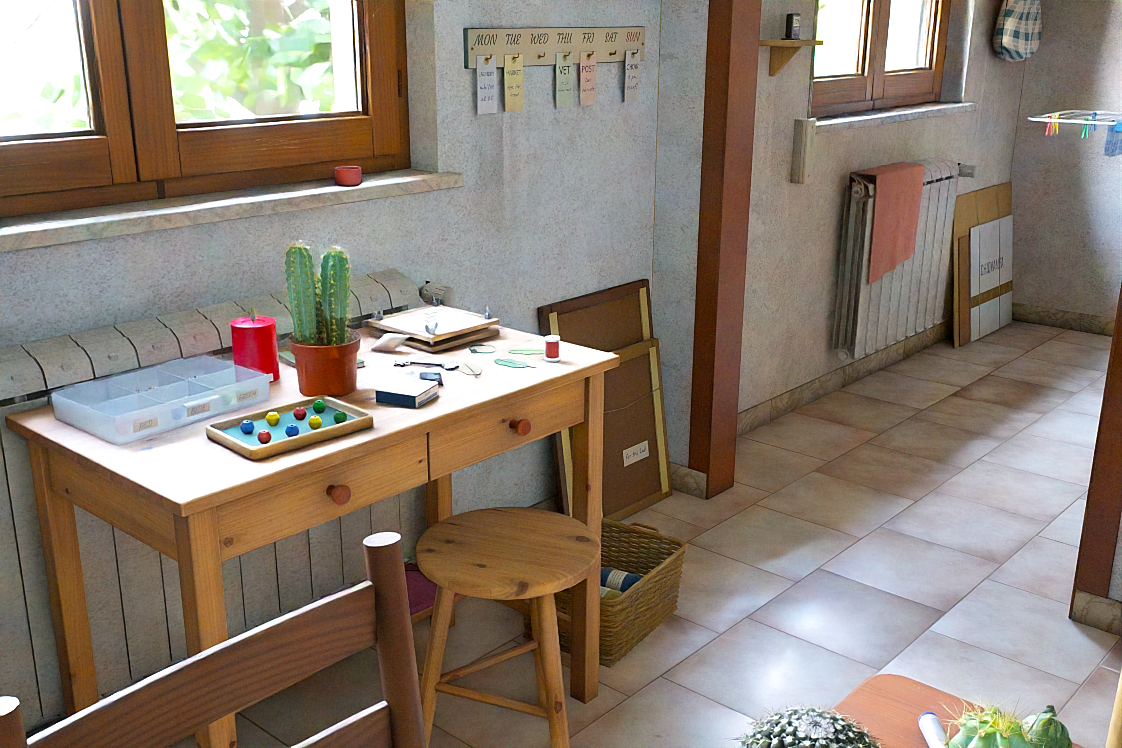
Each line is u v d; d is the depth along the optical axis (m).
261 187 2.308
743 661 2.459
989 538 3.042
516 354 2.112
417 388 1.847
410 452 1.800
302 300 1.831
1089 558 2.579
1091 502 2.547
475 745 2.173
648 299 3.185
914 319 4.335
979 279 4.823
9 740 0.756
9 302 1.896
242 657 0.914
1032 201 5.034
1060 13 4.792
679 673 2.413
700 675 2.407
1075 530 3.094
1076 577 2.608
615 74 2.926
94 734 0.822
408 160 2.588
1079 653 2.502
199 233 2.130
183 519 1.517
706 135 2.992
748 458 3.575
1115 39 4.678
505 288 2.783
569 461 2.985
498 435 1.949
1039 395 4.179
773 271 3.721
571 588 2.251
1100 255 4.900
